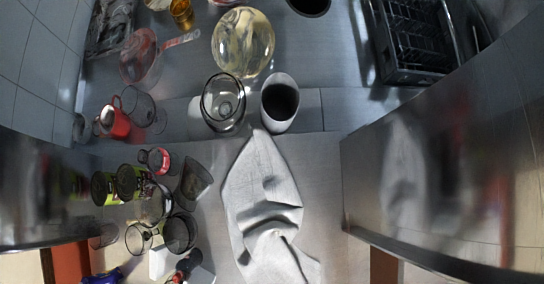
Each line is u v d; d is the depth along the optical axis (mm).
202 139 589
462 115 159
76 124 529
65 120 524
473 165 142
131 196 410
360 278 553
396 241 310
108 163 518
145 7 677
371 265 771
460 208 158
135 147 532
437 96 200
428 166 222
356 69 672
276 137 558
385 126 332
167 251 439
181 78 636
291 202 515
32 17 299
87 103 604
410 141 262
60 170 325
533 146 62
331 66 667
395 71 583
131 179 418
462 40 735
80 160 409
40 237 231
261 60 649
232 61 649
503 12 411
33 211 216
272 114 609
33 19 306
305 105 622
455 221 164
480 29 588
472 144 144
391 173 315
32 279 250
